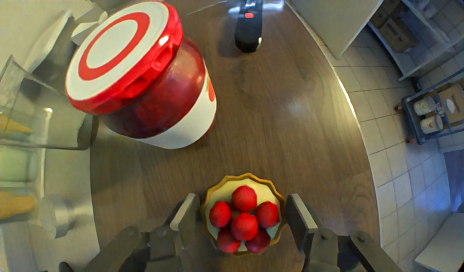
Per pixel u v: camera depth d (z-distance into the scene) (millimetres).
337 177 114
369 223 97
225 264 104
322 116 131
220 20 179
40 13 175
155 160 134
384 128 926
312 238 57
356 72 1090
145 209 122
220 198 99
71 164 145
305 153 124
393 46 962
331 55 1157
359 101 1013
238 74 151
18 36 132
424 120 683
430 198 662
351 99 1025
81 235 118
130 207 124
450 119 468
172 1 212
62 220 102
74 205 129
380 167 851
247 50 154
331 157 120
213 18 182
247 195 86
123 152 140
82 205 129
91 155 143
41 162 144
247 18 154
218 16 183
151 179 130
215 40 168
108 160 139
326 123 129
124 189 129
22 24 132
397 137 887
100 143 146
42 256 106
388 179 814
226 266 103
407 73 875
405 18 800
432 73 724
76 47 225
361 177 111
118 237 53
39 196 128
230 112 140
